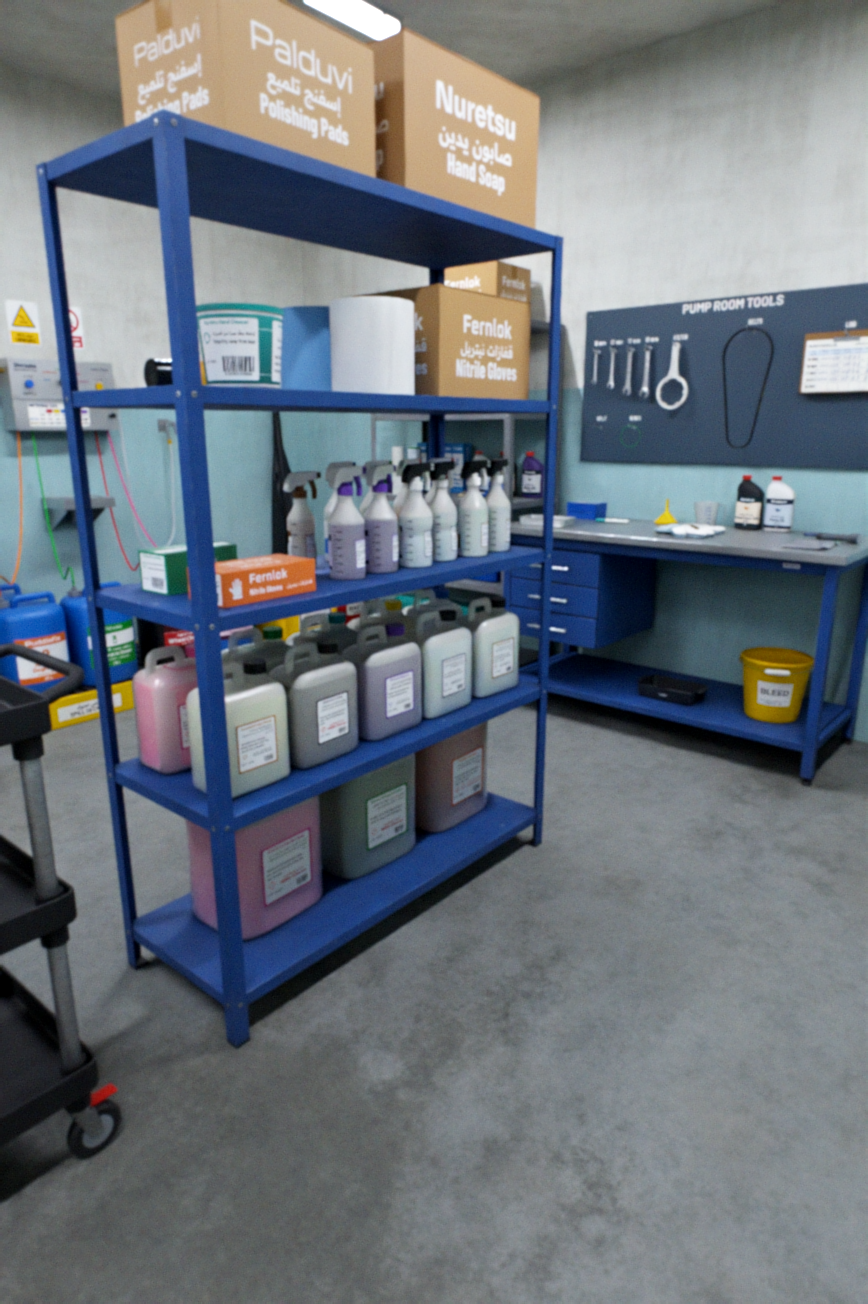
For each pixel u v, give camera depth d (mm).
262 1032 1826
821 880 2438
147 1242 1355
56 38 3447
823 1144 1539
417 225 1923
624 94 3624
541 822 2631
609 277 3839
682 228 3578
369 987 1973
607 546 3432
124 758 3347
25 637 3527
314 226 1932
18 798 2985
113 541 4486
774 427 3477
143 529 4361
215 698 1575
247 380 1554
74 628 3771
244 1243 1353
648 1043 1792
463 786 2505
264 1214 1403
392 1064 1734
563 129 3839
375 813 2213
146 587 1793
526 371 2281
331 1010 1895
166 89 1501
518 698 2407
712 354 3583
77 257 4088
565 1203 1422
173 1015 1880
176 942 1949
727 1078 1696
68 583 4334
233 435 4955
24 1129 1372
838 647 3507
